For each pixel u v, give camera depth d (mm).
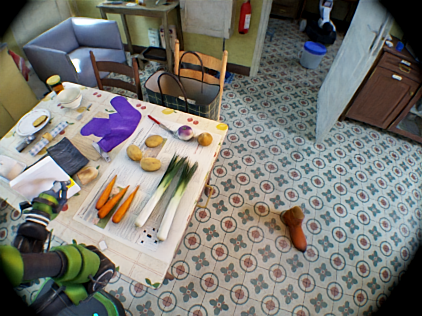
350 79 1423
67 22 1962
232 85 2412
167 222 684
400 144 1908
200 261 1307
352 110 1884
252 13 1949
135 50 2832
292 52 2933
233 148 1856
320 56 2489
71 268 388
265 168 1732
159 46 2526
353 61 1452
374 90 1649
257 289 1207
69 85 1195
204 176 824
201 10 1943
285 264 1291
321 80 2520
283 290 1199
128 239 677
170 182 800
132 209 741
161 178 818
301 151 1841
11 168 774
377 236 1374
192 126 989
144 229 699
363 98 1749
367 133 1988
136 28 2544
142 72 2569
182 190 764
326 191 1604
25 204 511
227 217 1482
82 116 1029
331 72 1981
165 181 781
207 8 1908
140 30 2549
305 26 3287
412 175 1684
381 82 1570
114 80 1274
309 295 1175
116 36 1964
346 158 1798
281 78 2515
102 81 1298
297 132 1978
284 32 3363
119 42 2025
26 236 434
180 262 1302
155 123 998
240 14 1902
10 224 1397
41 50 1586
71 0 2467
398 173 1699
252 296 1184
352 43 1549
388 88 1577
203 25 2060
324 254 1320
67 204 746
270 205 1537
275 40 3155
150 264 634
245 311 1135
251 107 2185
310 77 2550
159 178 818
